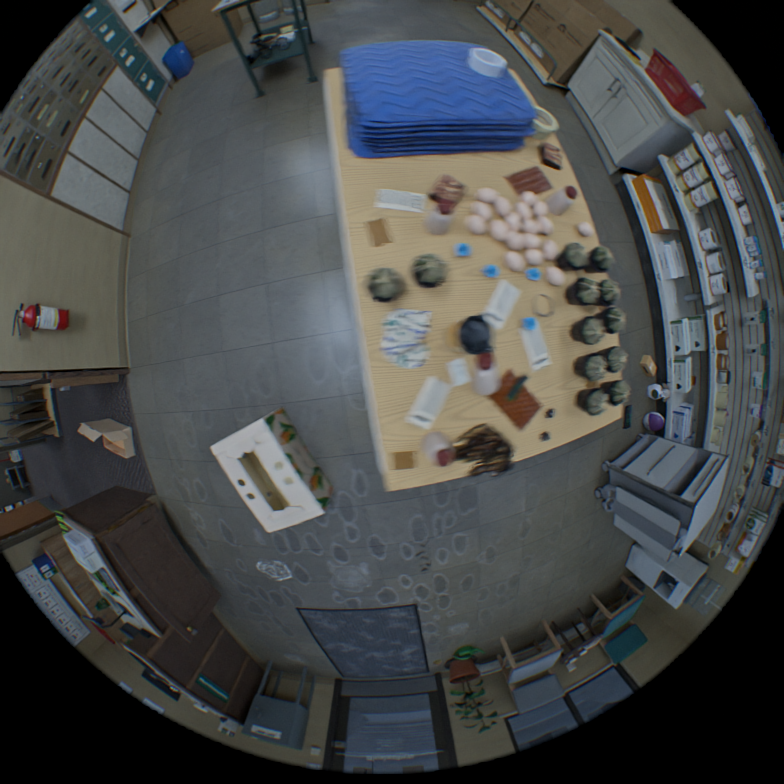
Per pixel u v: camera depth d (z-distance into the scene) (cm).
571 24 82.8
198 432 135.9
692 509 48.9
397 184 68.7
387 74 53.8
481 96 53.7
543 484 134.0
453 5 158.7
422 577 130.9
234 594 128.6
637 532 80.5
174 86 152.2
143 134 133.9
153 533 103.9
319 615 127.6
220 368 137.9
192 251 141.5
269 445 109.7
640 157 111.4
